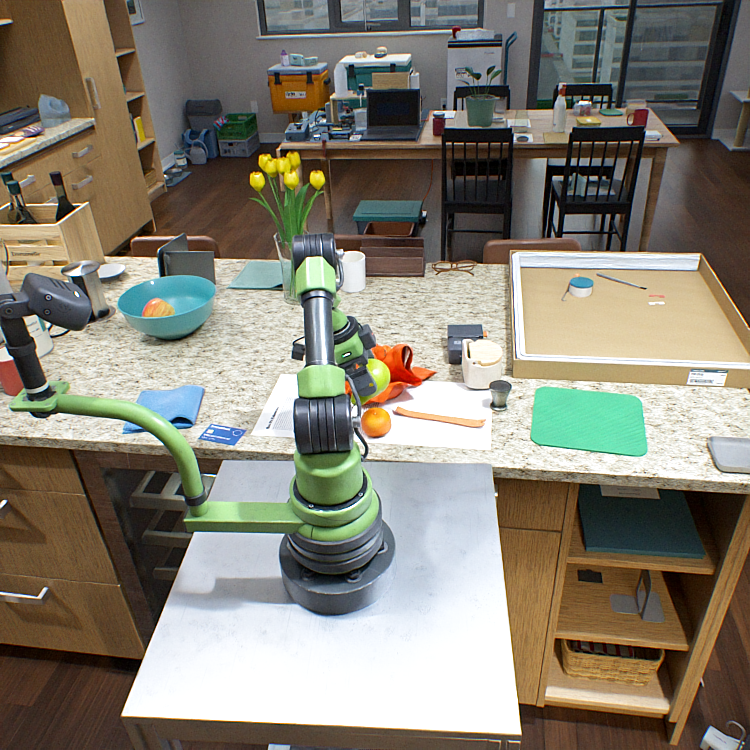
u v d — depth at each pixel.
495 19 6.299
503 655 0.903
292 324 1.790
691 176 5.615
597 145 3.806
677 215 4.873
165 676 0.899
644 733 1.752
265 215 5.265
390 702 0.855
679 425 1.356
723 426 1.347
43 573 1.731
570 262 1.987
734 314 1.658
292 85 6.354
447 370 1.566
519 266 1.929
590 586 1.699
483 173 4.604
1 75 4.131
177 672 0.904
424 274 2.020
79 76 4.064
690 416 1.379
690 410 1.396
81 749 1.782
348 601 0.957
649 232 4.081
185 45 6.837
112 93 4.401
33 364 0.865
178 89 6.729
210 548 1.088
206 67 6.926
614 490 1.594
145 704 0.867
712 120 6.508
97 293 1.851
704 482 1.224
